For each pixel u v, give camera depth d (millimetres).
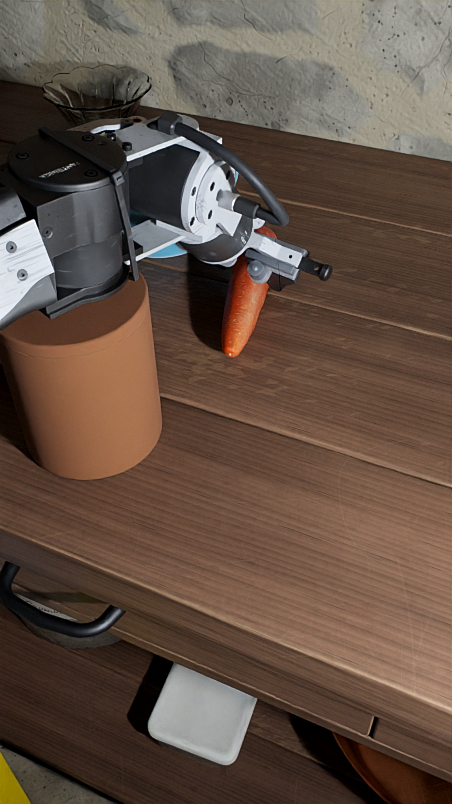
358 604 447
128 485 514
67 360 438
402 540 478
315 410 563
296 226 746
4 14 960
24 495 510
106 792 959
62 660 1079
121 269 452
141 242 481
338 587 455
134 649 1089
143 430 511
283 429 550
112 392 468
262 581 459
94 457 500
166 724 944
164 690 974
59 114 943
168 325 638
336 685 435
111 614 555
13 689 1050
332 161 842
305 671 440
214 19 848
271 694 576
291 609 445
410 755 540
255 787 953
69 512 499
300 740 994
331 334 626
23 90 998
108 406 473
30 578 623
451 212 760
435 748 517
